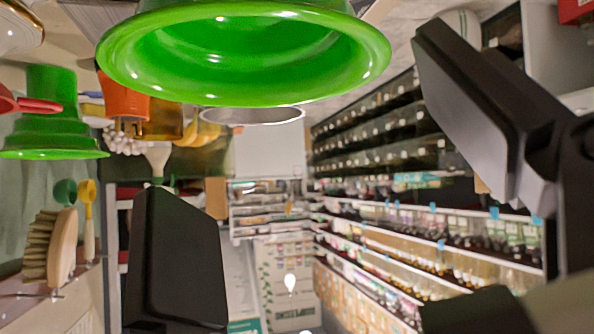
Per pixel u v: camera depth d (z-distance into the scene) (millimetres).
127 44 117
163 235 89
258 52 198
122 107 398
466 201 3012
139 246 84
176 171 2534
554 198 60
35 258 584
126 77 150
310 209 7434
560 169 52
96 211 1043
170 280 83
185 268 91
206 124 835
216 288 99
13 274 581
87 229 823
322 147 5571
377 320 4139
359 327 4633
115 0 219
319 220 6386
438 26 75
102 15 223
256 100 210
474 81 63
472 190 2936
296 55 194
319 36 178
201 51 185
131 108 402
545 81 1818
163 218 93
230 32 193
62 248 583
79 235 905
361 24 110
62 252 585
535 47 1812
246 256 7096
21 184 642
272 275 7149
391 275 3908
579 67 1884
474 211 2552
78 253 851
